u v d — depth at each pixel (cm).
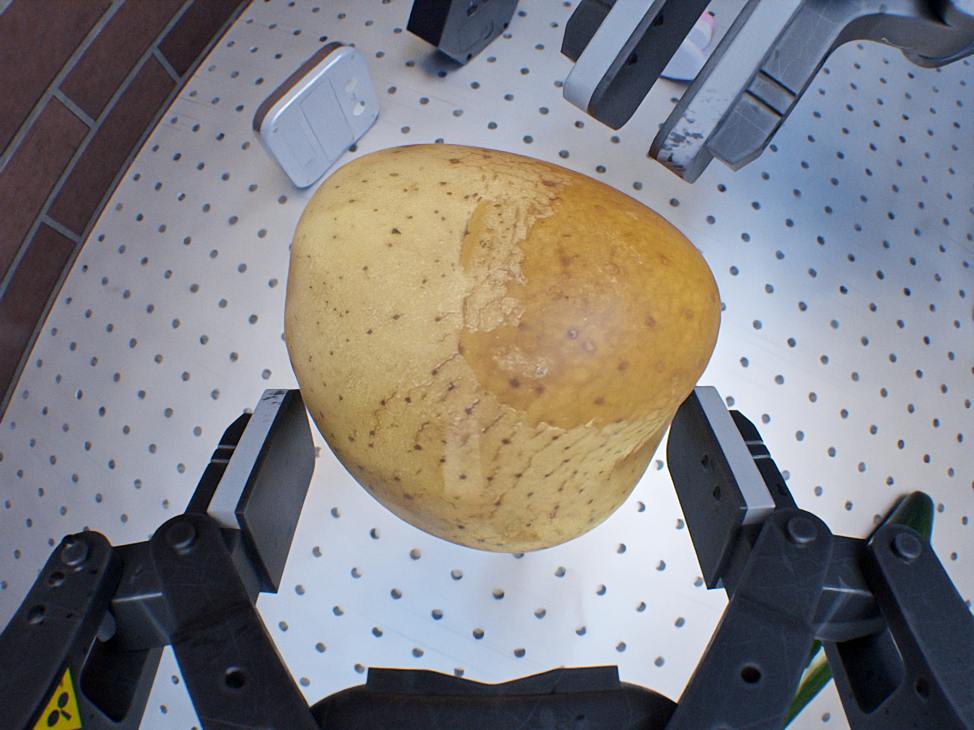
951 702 5.4
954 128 36.2
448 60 37.2
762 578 7.4
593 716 5.9
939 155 35.7
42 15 39.2
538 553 30.9
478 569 30.8
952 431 31.6
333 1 38.7
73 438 32.4
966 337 32.9
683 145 8.1
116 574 7.5
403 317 8.6
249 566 9.0
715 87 7.7
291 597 30.5
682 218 34.6
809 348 32.9
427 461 9.0
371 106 34.4
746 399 32.4
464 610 30.4
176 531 7.8
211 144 36.4
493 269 8.5
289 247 34.7
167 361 33.3
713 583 9.8
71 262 55.8
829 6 6.9
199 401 32.8
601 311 8.2
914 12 6.4
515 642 30.0
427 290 8.6
